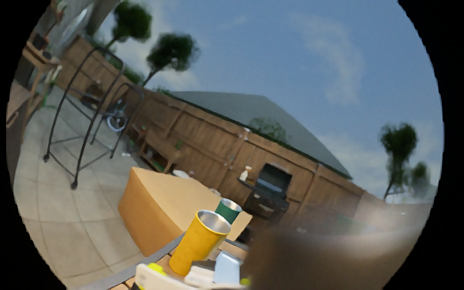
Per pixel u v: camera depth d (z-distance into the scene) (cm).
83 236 26.3
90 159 106.5
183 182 137.8
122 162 177.1
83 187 63.0
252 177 231.3
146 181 84.7
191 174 227.9
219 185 236.3
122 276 6.7
